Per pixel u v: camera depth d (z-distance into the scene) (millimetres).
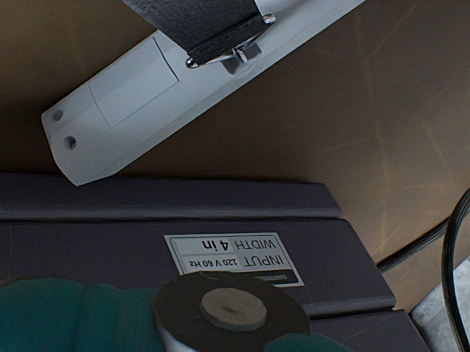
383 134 379
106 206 291
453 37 337
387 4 302
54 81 263
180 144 319
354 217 438
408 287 566
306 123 344
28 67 253
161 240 292
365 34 311
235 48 243
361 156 387
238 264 302
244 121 324
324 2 242
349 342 300
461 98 381
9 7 232
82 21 247
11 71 252
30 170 294
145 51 257
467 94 381
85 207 286
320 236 343
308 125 346
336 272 329
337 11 247
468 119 401
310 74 317
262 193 346
